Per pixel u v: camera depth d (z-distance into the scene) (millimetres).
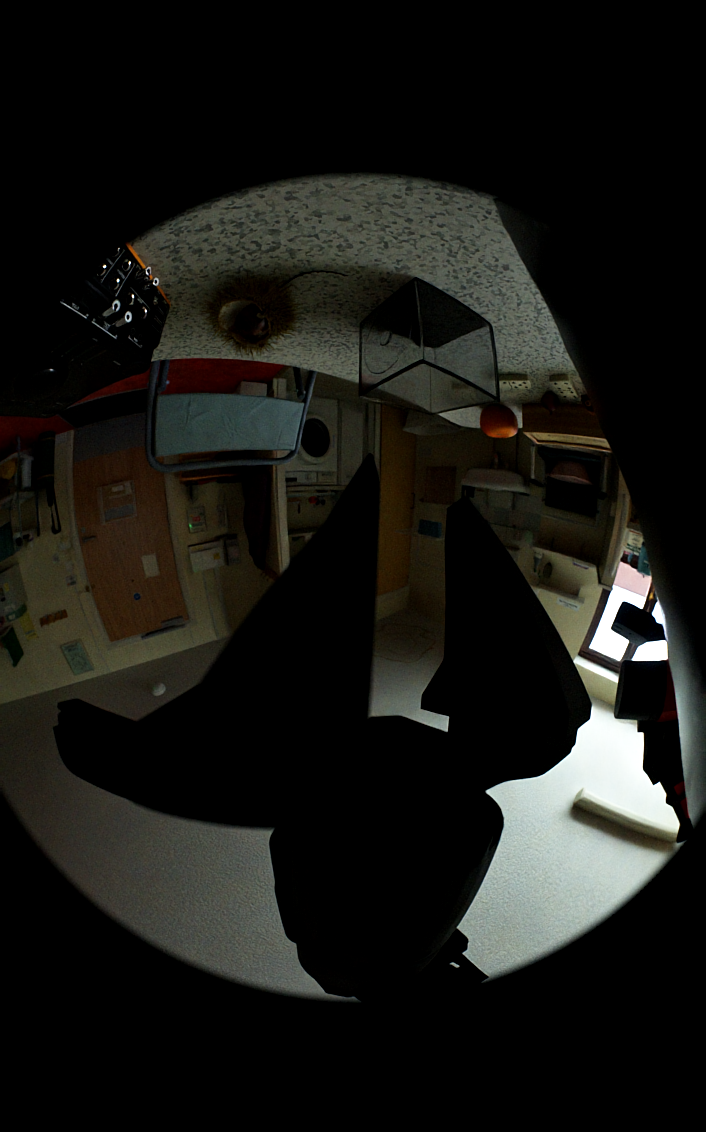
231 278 54
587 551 1414
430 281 70
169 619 1992
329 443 1943
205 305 65
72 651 1276
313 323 127
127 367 63
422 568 2855
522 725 51
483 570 70
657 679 100
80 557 1248
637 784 540
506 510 1905
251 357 169
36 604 938
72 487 1027
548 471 1506
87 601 1377
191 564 1968
